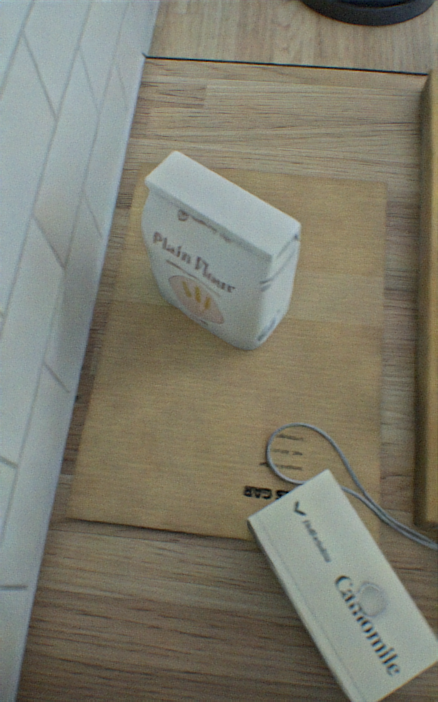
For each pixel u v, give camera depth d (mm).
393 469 461
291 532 372
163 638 421
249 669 412
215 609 428
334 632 353
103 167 529
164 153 584
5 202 340
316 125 591
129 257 535
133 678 412
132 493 456
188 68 625
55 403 456
